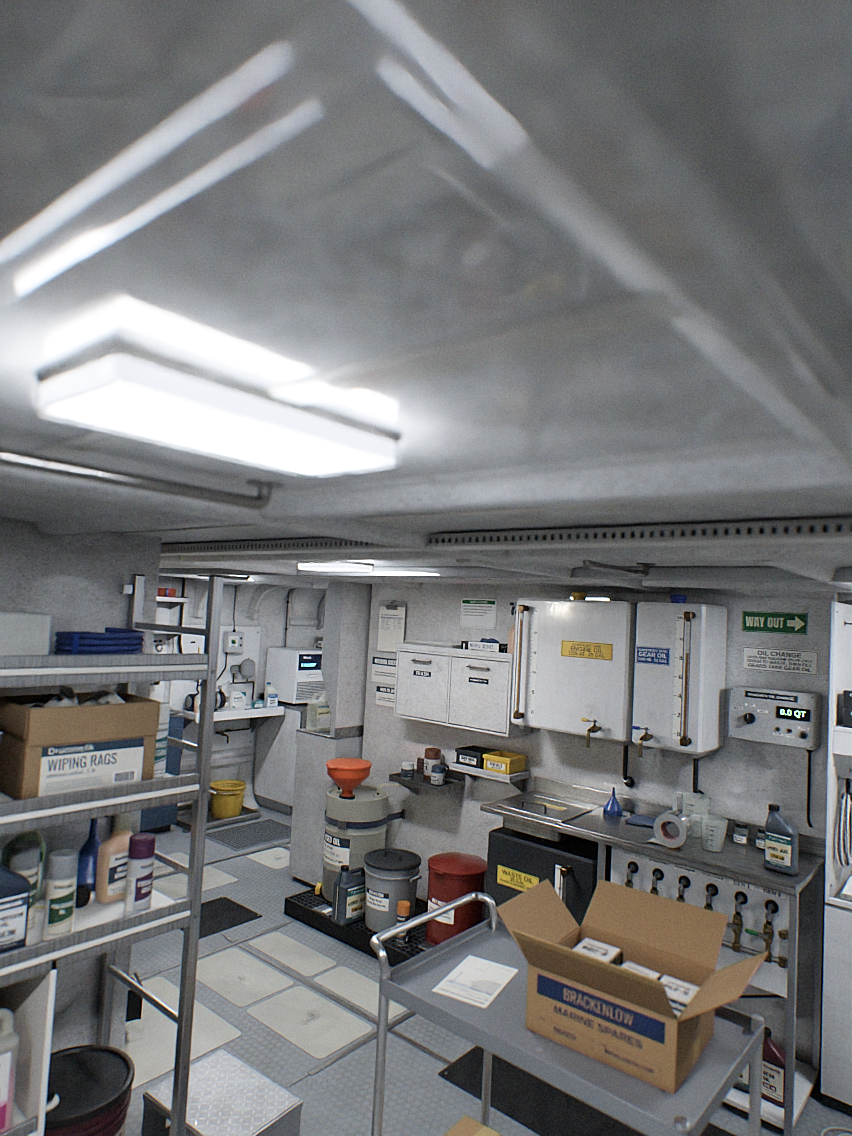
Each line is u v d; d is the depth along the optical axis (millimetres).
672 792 3297
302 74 265
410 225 370
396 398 672
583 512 1314
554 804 3447
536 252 390
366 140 305
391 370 580
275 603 6512
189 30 197
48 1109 1805
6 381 685
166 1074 2652
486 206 349
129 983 2092
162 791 1846
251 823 5718
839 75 252
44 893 1964
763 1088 2614
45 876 2065
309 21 192
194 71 212
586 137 232
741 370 543
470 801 4015
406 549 1854
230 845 5180
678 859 2775
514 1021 1625
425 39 196
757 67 249
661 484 869
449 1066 2783
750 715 2990
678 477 854
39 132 246
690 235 286
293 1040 2898
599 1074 1451
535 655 3472
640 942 1730
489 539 1644
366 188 340
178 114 232
